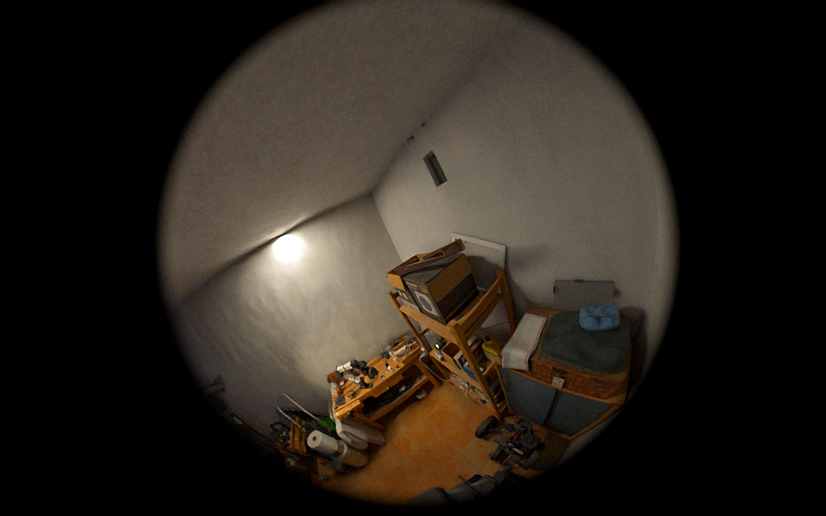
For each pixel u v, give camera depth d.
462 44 0.269
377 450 0.923
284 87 0.213
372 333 1.853
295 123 0.377
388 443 1.023
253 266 1.167
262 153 0.387
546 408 0.500
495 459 0.528
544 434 0.533
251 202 0.601
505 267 0.895
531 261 0.730
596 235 0.403
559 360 0.375
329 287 1.648
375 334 1.873
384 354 1.677
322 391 1.363
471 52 0.311
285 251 1.387
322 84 0.285
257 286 1.178
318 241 1.595
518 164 0.567
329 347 1.546
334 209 1.692
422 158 1.002
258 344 1.077
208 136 0.136
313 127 0.457
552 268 0.639
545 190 0.526
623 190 0.249
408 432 1.153
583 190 0.389
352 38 0.171
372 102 0.488
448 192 0.982
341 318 1.680
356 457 0.710
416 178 1.149
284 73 0.170
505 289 0.900
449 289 0.895
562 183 0.452
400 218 1.637
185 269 0.366
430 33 0.213
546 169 0.479
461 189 0.895
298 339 1.368
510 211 0.714
